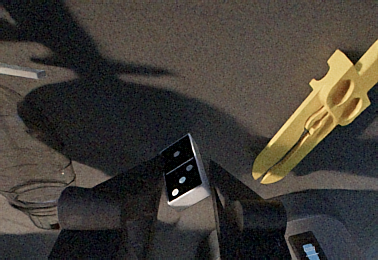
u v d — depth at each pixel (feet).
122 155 0.447
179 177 0.401
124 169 0.476
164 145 0.453
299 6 0.324
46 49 0.292
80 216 0.222
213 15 0.307
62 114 0.359
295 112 0.439
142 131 0.417
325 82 0.393
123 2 0.275
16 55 0.289
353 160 0.656
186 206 0.403
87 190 0.231
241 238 0.275
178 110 0.402
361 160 0.666
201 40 0.327
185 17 0.302
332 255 0.585
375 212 1.014
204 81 0.374
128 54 0.318
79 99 0.348
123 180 0.304
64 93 0.337
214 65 0.358
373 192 0.852
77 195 0.223
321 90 0.402
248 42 0.344
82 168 0.448
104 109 0.369
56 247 0.212
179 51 0.331
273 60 0.375
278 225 0.275
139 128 0.411
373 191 0.845
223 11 0.307
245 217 0.262
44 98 0.335
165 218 0.651
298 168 0.621
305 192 0.730
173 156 0.434
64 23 0.277
